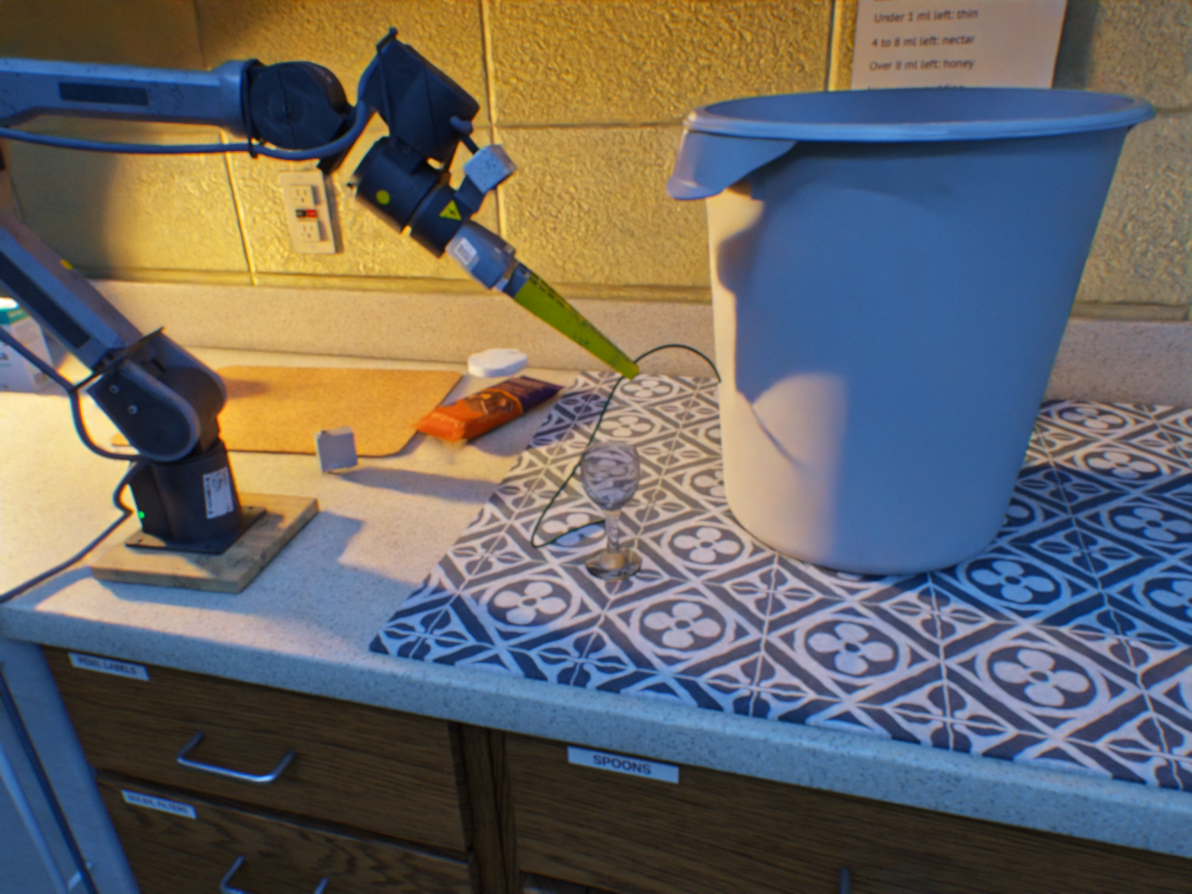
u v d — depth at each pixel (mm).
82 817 943
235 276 1288
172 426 708
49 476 952
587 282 1134
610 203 1080
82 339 691
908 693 582
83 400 1157
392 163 641
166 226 1284
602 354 706
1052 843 564
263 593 729
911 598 677
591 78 1021
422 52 1064
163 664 705
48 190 1316
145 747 815
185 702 766
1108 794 506
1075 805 513
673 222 1068
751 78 972
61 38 1196
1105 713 558
